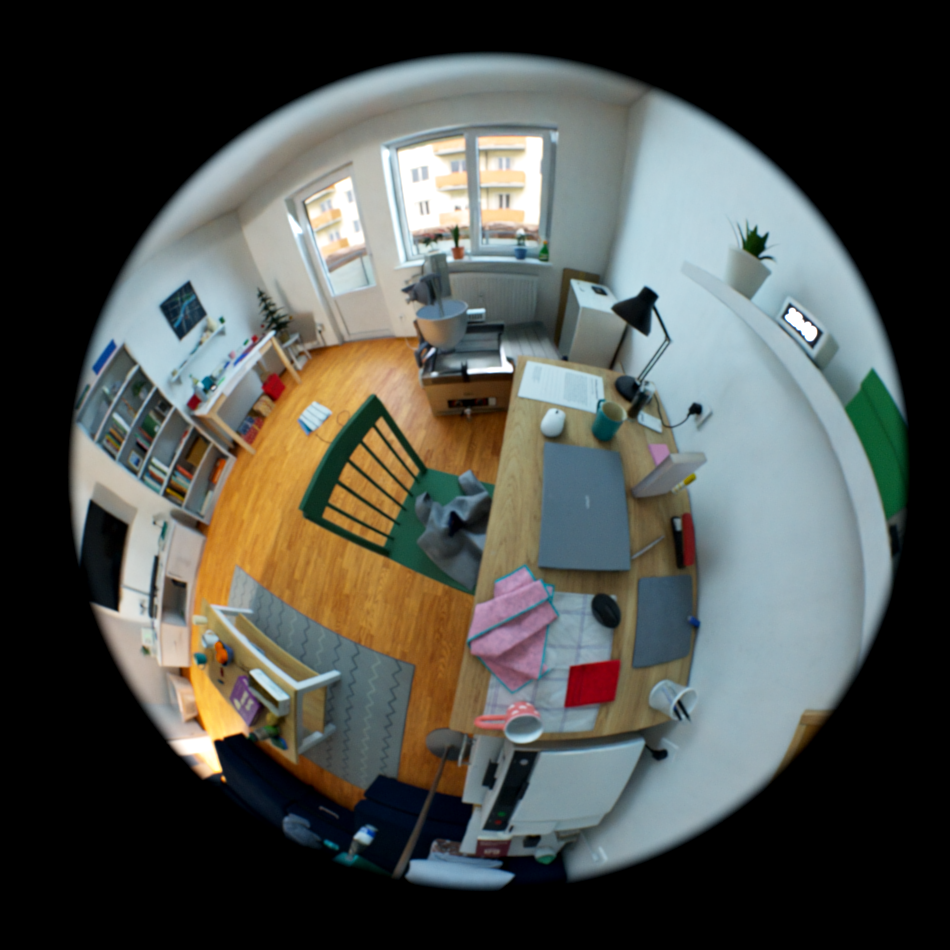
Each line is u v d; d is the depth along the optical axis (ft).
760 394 0.939
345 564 3.876
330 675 2.532
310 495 1.485
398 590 3.688
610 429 1.968
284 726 1.113
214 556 3.572
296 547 3.978
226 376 3.824
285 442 5.436
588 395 2.449
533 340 4.904
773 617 0.541
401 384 6.239
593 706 1.047
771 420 0.853
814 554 0.379
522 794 0.616
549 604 1.466
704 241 0.973
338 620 3.324
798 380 0.350
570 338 5.707
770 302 0.567
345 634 3.203
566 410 2.341
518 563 1.640
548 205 3.256
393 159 1.956
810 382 0.282
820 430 0.407
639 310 1.434
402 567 3.894
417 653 3.142
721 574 1.196
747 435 1.121
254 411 5.933
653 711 0.917
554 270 4.717
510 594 1.477
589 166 1.823
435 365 4.889
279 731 0.996
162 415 2.069
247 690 1.168
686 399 1.989
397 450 5.120
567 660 1.266
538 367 2.686
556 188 2.613
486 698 1.147
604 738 0.966
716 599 1.156
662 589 1.438
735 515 1.195
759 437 0.988
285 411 6.128
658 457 2.013
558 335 6.099
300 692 1.690
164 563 1.833
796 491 0.615
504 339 4.985
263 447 5.411
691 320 1.687
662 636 1.247
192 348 2.697
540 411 2.334
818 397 0.253
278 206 1.950
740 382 1.149
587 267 4.392
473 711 1.091
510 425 2.249
